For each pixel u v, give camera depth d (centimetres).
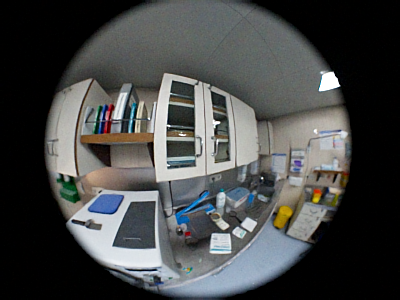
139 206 24.8
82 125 12.9
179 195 63.6
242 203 68.2
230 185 93.2
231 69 38.1
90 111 16.1
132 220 15.5
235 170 97.4
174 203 60.8
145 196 35.0
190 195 68.3
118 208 18.4
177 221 45.3
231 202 67.9
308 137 47.8
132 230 11.3
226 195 76.4
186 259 15.4
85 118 13.7
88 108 14.2
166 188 59.0
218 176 83.3
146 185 51.7
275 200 52.3
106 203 16.2
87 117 14.8
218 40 17.4
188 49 24.2
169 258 9.6
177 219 47.3
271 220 70.4
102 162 29.9
